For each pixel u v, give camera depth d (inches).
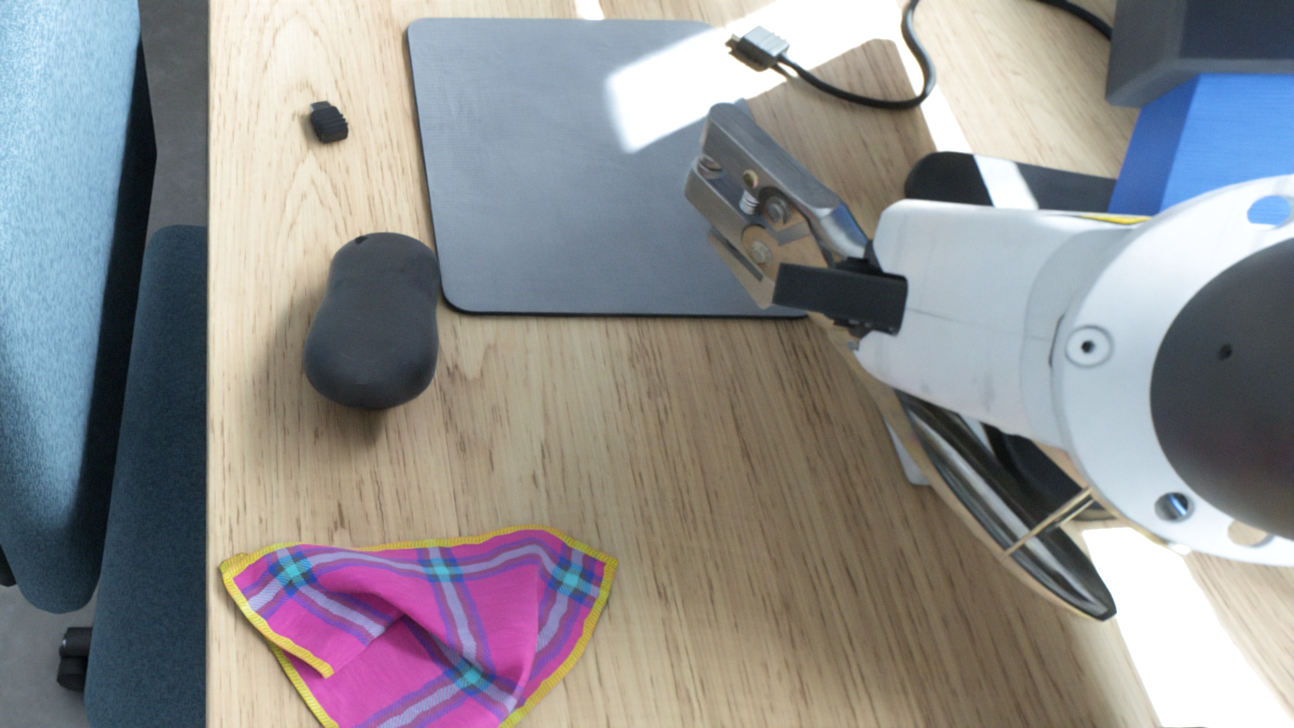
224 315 24.53
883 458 22.55
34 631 52.27
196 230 40.59
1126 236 9.47
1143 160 10.67
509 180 26.45
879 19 29.85
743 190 18.37
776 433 22.87
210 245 25.63
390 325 22.15
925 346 11.27
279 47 29.25
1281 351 7.75
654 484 22.24
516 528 21.41
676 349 24.00
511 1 30.19
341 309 22.67
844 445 22.71
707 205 18.78
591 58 28.72
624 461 22.52
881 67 28.82
